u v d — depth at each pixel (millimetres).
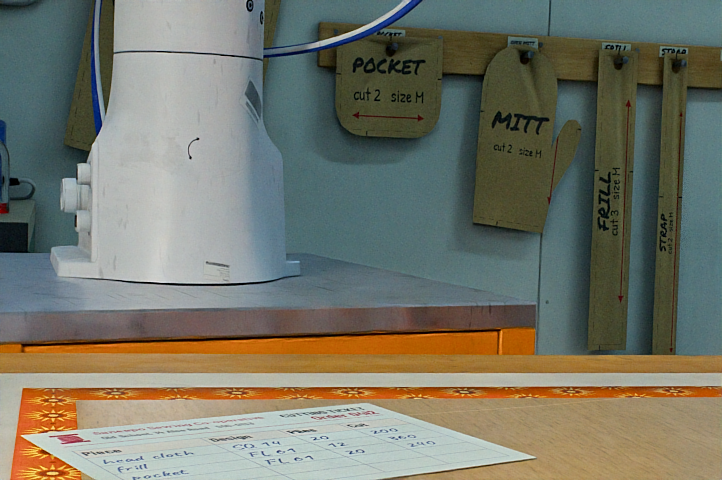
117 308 764
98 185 923
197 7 910
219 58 918
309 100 2376
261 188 953
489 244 2472
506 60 2427
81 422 484
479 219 2433
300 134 2376
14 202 2161
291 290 898
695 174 2562
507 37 2438
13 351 731
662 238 2521
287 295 867
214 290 879
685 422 530
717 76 2541
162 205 910
